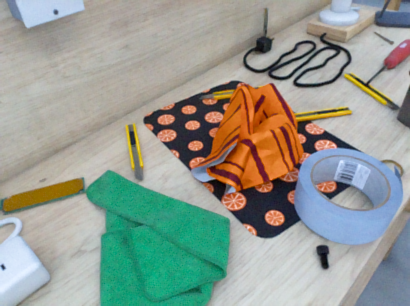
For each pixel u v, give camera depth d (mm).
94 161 500
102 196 436
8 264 334
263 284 339
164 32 577
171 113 582
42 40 437
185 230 378
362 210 347
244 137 434
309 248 367
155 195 427
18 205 435
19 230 404
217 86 644
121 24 511
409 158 465
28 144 484
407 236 1390
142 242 363
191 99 614
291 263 355
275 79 655
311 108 572
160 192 444
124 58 541
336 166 419
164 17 564
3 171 474
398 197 358
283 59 719
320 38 771
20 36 416
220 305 326
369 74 648
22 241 355
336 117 548
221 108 585
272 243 375
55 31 444
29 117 468
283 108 492
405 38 762
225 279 346
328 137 507
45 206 438
